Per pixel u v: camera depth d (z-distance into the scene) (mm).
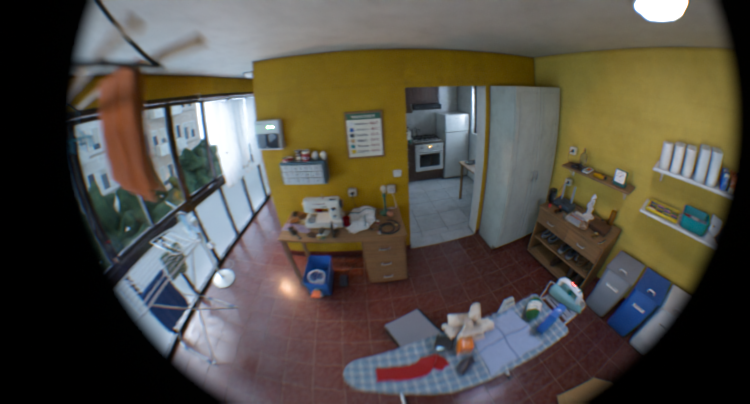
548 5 713
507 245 2172
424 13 1005
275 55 1665
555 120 1976
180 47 179
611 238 957
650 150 825
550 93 1908
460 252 2212
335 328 1122
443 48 2061
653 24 435
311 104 1920
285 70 1818
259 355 560
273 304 1219
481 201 2470
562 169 1943
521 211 2068
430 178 4512
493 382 478
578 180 1681
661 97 706
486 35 1440
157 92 996
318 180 1836
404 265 1759
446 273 1882
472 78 2200
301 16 868
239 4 557
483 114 2340
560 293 630
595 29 847
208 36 739
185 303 450
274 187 1944
